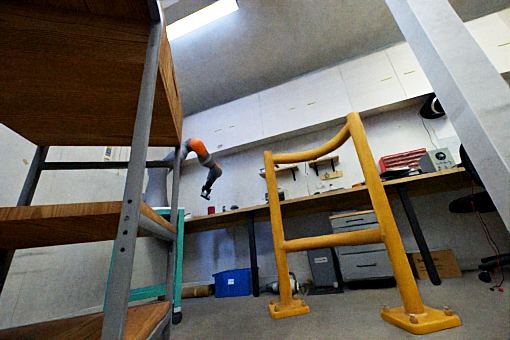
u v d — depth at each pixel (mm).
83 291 1706
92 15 516
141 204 376
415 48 1029
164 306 592
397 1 1096
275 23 2265
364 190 1804
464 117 808
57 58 457
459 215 1931
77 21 498
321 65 2884
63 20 489
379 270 1550
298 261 2244
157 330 485
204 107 3405
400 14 1095
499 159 694
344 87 2461
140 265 2238
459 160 2075
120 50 495
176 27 2101
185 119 3161
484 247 1803
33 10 480
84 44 477
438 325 821
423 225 1994
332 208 2292
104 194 2037
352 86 2431
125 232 339
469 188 1974
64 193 1727
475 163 805
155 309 568
